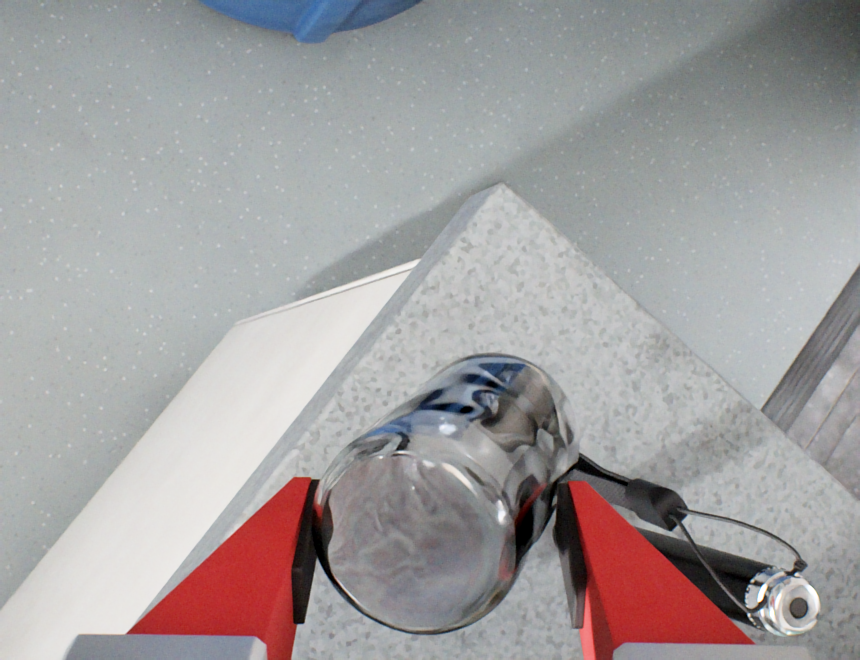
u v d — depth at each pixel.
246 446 0.532
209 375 0.964
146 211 1.214
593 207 1.367
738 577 0.247
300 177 1.264
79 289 1.191
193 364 1.222
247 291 1.242
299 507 0.207
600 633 0.175
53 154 1.188
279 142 1.259
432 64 1.314
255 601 0.173
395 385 0.335
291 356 0.621
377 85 1.294
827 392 1.454
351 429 0.330
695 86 1.414
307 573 0.199
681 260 1.400
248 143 1.249
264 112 1.255
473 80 1.328
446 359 0.339
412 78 1.307
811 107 1.463
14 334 1.171
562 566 0.210
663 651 0.154
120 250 1.205
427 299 0.338
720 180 1.420
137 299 1.208
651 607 0.172
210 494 0.522
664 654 0.153
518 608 0.343
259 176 1.251
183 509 0.558
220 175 1.238
